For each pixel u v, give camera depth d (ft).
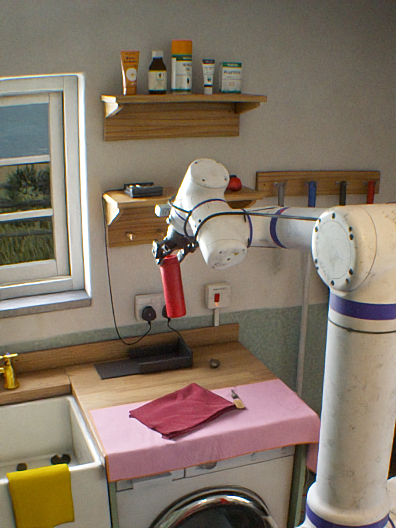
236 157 7.094
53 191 6.844
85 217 6.812
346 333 3.331
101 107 6.284
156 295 7.410
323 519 3.801
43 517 5.831
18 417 6.897
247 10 6.324
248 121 6.945
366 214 3.066
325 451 3.707
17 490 5.615
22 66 5.781
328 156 7.507
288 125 7.139
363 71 7.145
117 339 7.527
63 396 7.043
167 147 6.750
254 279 7.897
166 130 6.597
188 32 6.227
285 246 4.771
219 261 4.814
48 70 5.899
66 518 5.978
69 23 5.745
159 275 7.405
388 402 3.474
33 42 5.706
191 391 6.801
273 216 4.375
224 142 6.960
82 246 7.184
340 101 7.227
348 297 3.245
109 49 6.023
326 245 3.228
